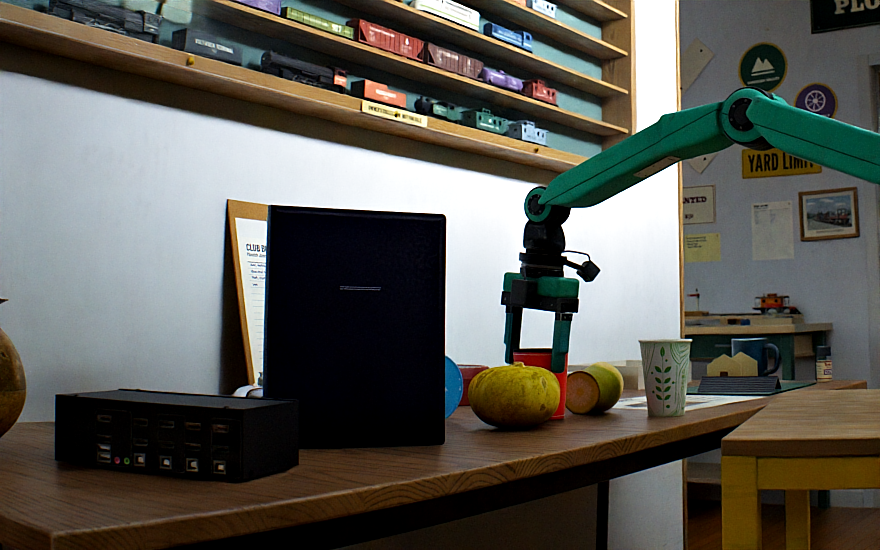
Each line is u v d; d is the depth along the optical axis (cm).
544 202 143.5
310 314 106.7
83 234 122.6
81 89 124.8
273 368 103.7
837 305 475.5
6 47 115.2
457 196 194.4
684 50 538.8
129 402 82.5
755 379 187.4
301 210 108.5
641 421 138.2
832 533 398.2
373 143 175.2
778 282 491.4
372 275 110.7
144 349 128.7
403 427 108.9
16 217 114.1
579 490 219.5
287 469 89.1
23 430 101.8
